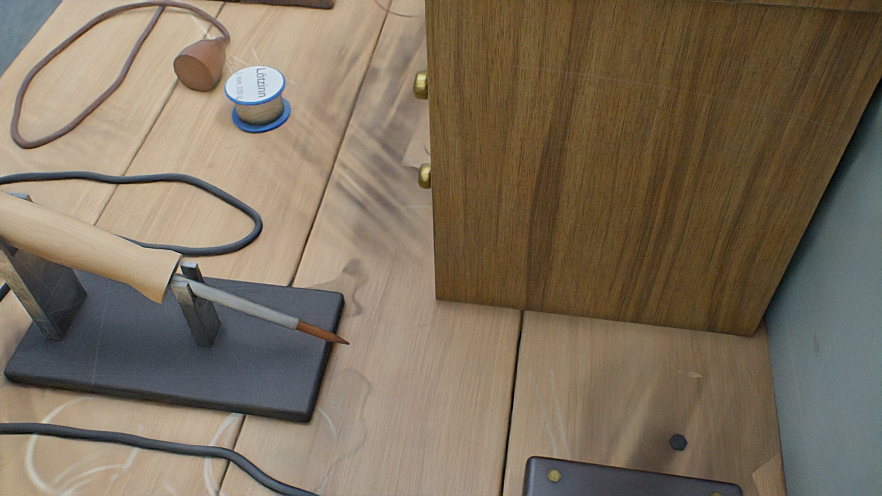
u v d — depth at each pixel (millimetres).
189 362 483
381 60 692
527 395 478
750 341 500
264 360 483
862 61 344
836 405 383
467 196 446
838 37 337
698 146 393
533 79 379
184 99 662
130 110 654
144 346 490
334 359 496
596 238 455
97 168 610
